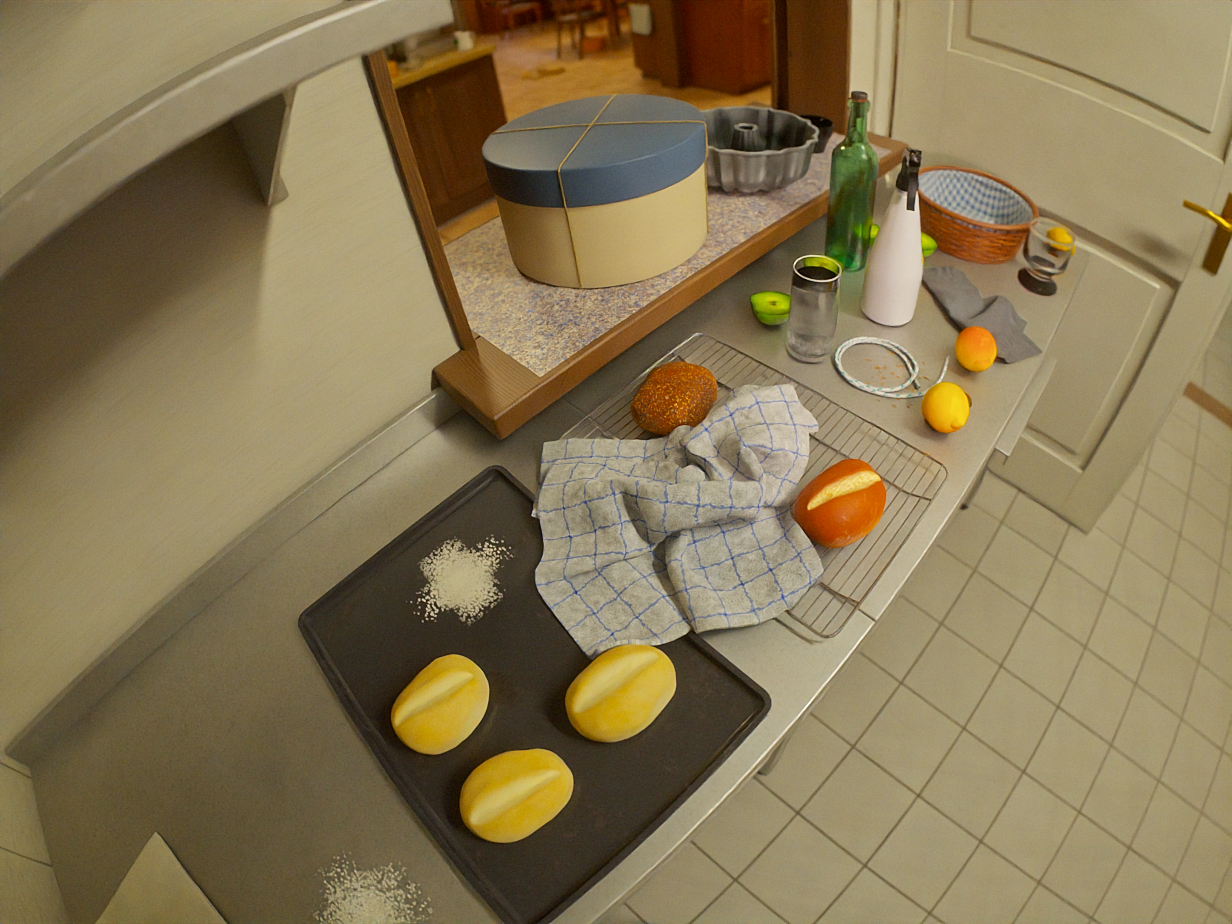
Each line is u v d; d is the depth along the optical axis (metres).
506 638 0.599
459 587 0.643
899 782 1.157
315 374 0.658
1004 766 1.117
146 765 0.512
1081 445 1.350
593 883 0.422
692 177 0.785
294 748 0.533
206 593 0.652
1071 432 1.356
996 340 0.801
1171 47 0.621
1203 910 0.663
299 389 0.651
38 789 0.469
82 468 0.477
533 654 0.584
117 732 0.539
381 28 0.261
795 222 0.947
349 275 0.628
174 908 0.393
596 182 0.716
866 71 1.131
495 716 0.544
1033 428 1.465
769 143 1.083
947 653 1.338
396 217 0.632
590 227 0.769
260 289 0.557
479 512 0.709
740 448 0.611
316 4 0.430
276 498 0.695
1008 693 1.233
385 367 0.727
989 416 0.712
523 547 0.670
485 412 0.710
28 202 0.171
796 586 0.569
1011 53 0.923
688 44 4.121
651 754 0.505
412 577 0.659
